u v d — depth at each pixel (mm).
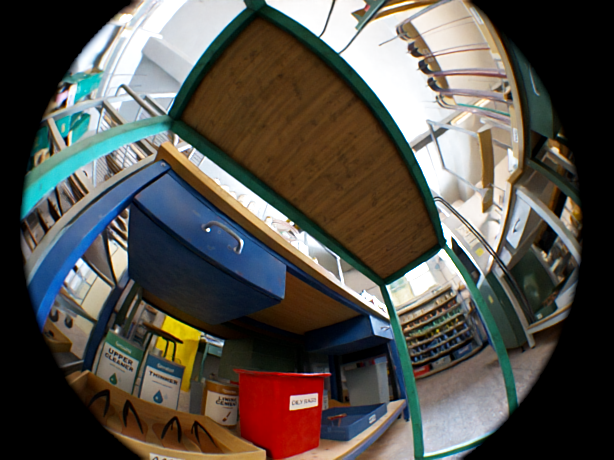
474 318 1831
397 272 550
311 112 257
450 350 1837
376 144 290
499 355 117
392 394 749
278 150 302
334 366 1147
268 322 960
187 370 1362
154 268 363
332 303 779
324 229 425
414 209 386
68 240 75
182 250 308
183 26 1010
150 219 255
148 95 391
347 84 220
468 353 1386
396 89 2140
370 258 502
